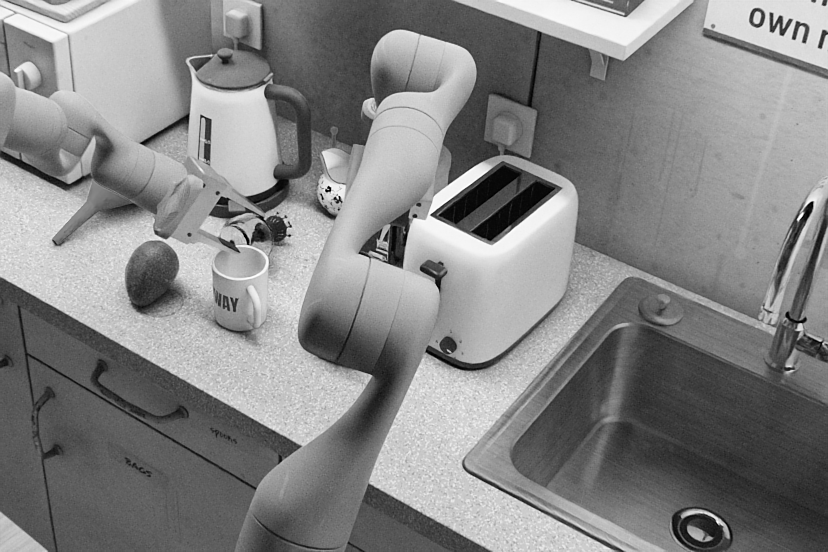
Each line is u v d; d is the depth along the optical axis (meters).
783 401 1.802
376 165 1.148
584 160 1.957
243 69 1.955
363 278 1.042
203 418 1.817
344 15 2.092
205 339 1.796
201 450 1.864
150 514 2.043
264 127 1.985
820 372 1.821
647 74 1.823
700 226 1.894
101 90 2.025
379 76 1.260
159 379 1.762
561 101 1.930
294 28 2.169
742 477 1.887
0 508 2.359
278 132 2.041
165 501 1.995
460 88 1.244
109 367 1.900
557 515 1.573
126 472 2.022
